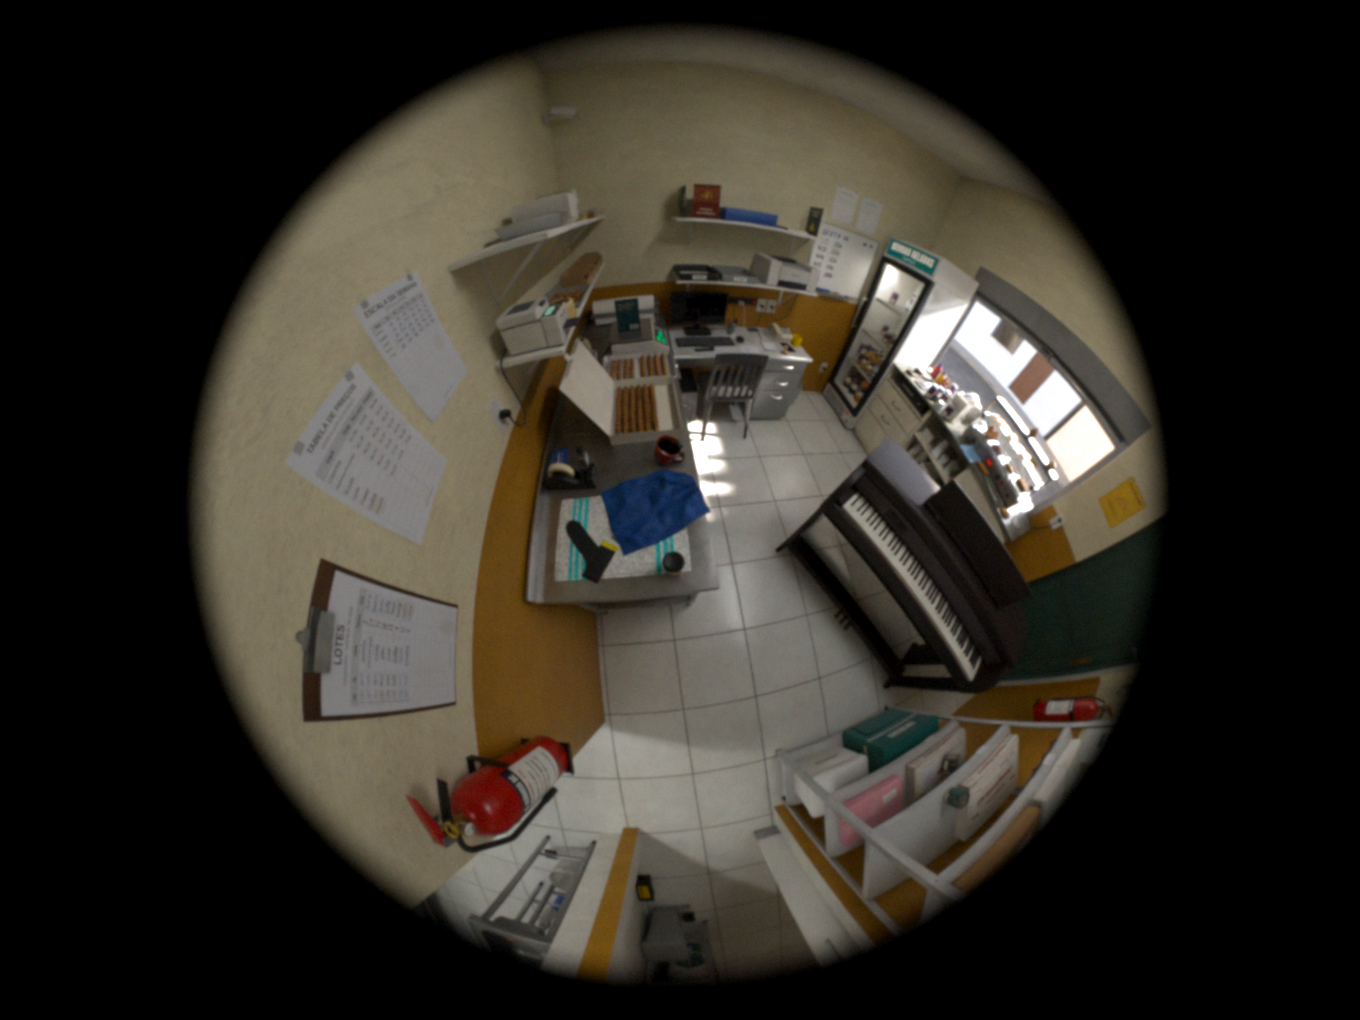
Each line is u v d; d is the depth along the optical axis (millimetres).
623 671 1394
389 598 269
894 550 1005
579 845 745
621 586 809
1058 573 656
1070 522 561
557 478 919
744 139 621
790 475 2109
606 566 830
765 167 790
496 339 634
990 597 669
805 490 2040
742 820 890
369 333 207
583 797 954
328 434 172
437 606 381
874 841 264
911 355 1533
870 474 1027
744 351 1722
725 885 587
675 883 608
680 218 994
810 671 1382
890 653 1297
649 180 883
